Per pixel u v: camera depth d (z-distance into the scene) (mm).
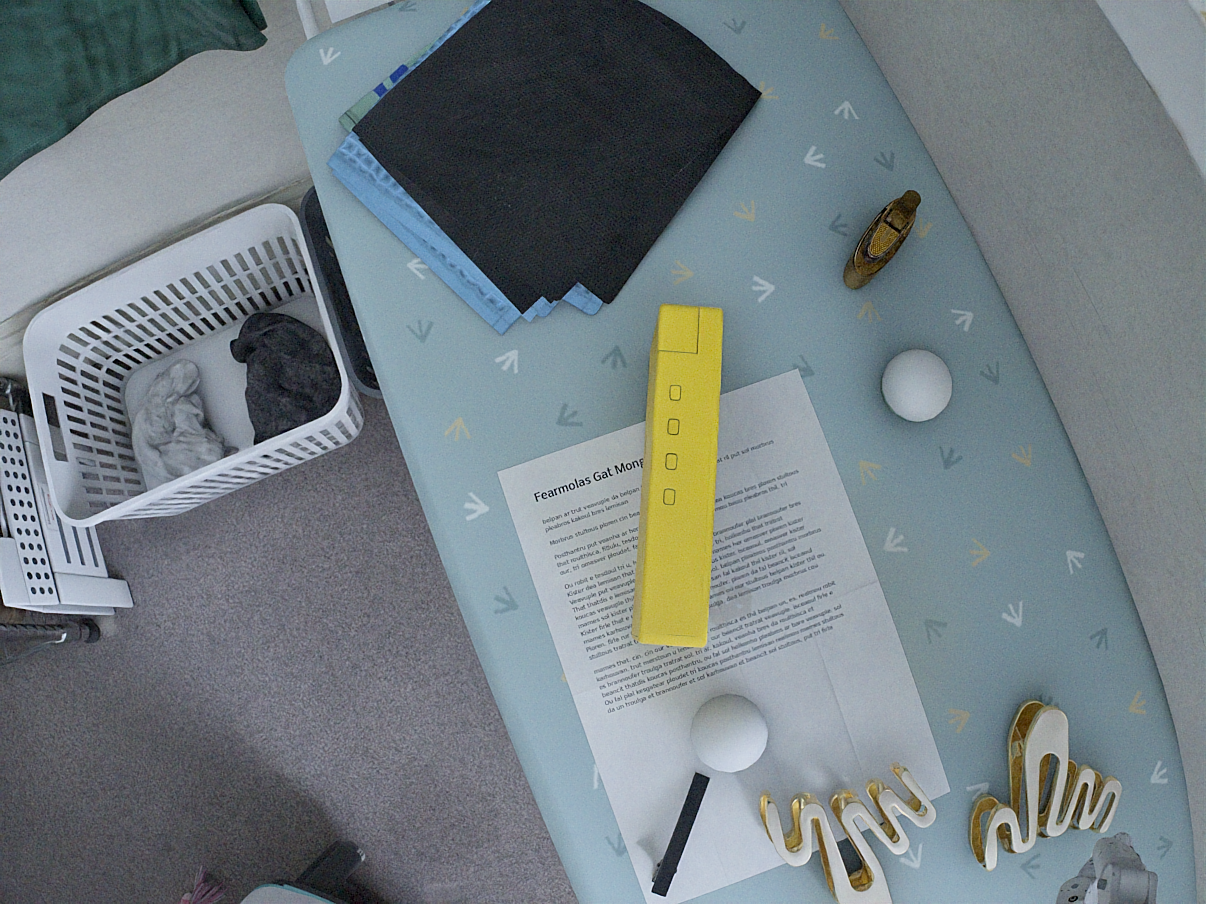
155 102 890
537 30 482
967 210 526
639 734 424
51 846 1186
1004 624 436
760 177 484
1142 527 458
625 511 446
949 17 454
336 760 1231
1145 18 124
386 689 1253
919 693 429
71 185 946
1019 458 454
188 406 1269
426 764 1232
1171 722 426
